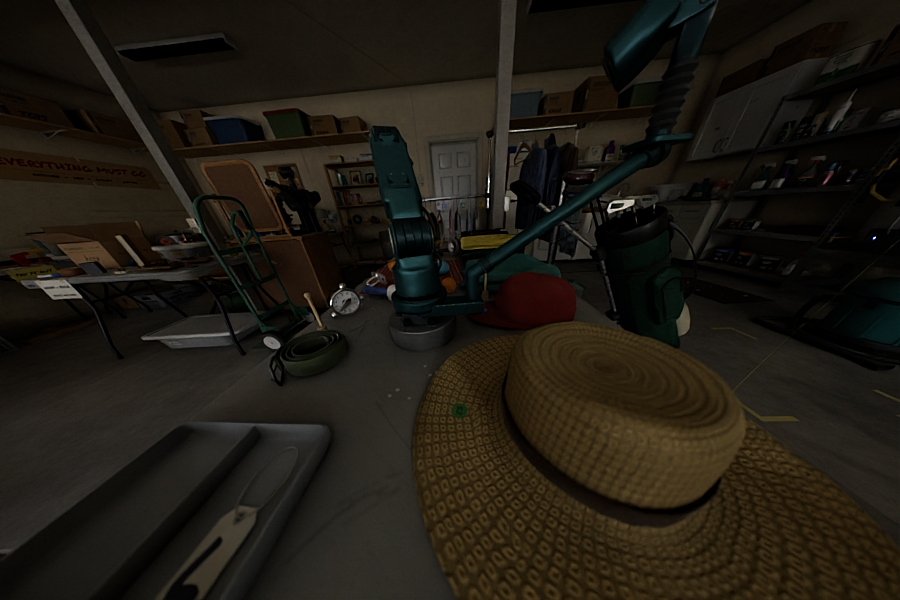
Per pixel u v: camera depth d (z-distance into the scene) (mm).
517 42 2311
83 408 1216
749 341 1377
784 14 2186
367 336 439
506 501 173
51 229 1408
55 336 2105
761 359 1226
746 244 2583
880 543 142
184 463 223
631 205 739
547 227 321
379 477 202
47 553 163
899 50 1488
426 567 149
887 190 1727
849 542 142
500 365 319
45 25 1766
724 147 2525
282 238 1821
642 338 207
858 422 872
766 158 2387
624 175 302
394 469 208
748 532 150
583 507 159
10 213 2107
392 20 1943
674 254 2934
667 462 119
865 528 148
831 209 1988
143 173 3019
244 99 3015
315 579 147
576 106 2889
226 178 1612
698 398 145
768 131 2183
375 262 4005
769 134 2194
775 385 1060
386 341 417
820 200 2046
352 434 244
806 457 772
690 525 152
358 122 2949
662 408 140
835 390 1013
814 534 146
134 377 1444
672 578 132
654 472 124
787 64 2048
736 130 2417
